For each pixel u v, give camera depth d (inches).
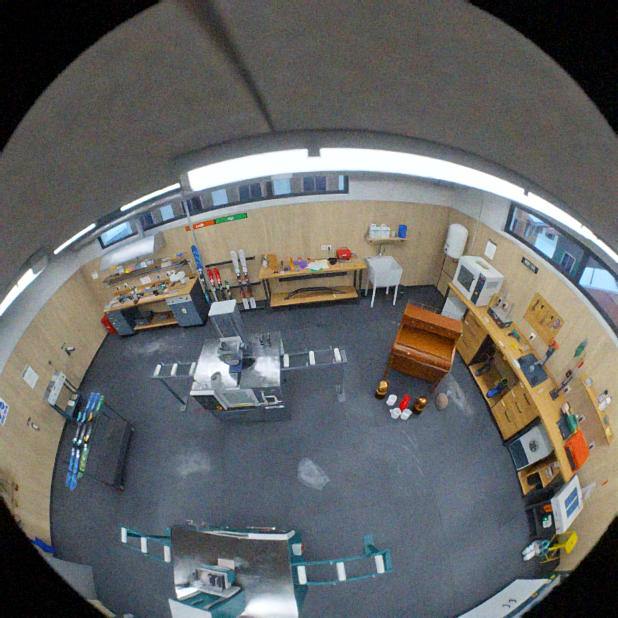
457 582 30.44
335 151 10.94
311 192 129.11
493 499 58.29
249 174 11.55
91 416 65.42
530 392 64.54
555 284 61.15
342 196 129.73
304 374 127.83
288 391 109.12
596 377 34.65
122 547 37.69
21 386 44.80
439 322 95.38
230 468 86.81
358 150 10.93
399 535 58.92
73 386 95.29
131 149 3.99
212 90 2.36
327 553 56.48
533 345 80.36
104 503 54.48
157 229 124.37
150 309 170.09
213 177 11.09
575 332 50.24
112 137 2.25
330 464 88.48
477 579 26.75
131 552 37.91
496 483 64.02
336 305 174.14
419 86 2.37
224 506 72.02
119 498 61.14
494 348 102.97
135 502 62.90
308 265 152.50
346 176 122.96
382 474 82.30
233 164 10.76
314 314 167.45
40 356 71.28
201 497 73.87
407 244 157.57
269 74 2.21
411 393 112.65
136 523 53.53
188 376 87.24
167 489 73.66
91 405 73.50
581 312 45.81
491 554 35.13
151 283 152.05
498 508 53.42
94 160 2.82
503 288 101.79
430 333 106.30
